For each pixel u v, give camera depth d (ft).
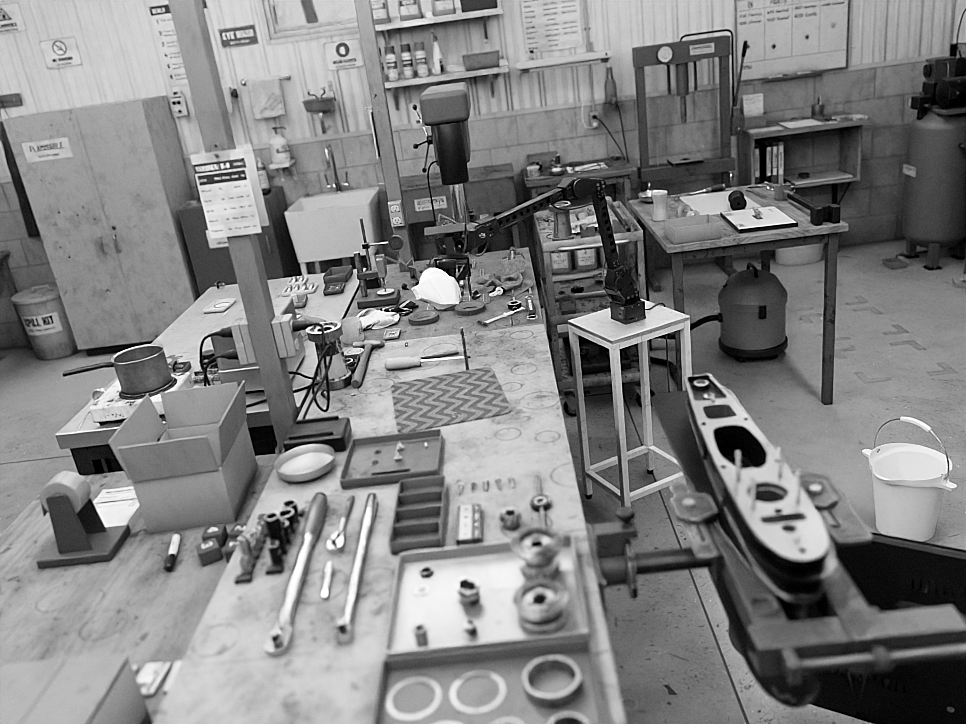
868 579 6.422
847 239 19.785
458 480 5.936
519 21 18.011
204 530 6.164
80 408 16.367
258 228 6.686
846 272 18.075
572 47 18.178
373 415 7.156
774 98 18.594
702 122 18.784
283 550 5.297
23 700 4.120
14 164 18.811
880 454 9.629
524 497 5.612
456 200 12.098
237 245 6.770
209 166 6.503
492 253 11.733
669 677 7.896
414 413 7.059
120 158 17.537
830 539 4.257
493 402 7.062
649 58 17.249
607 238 9.363
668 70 17.467
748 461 5.346
